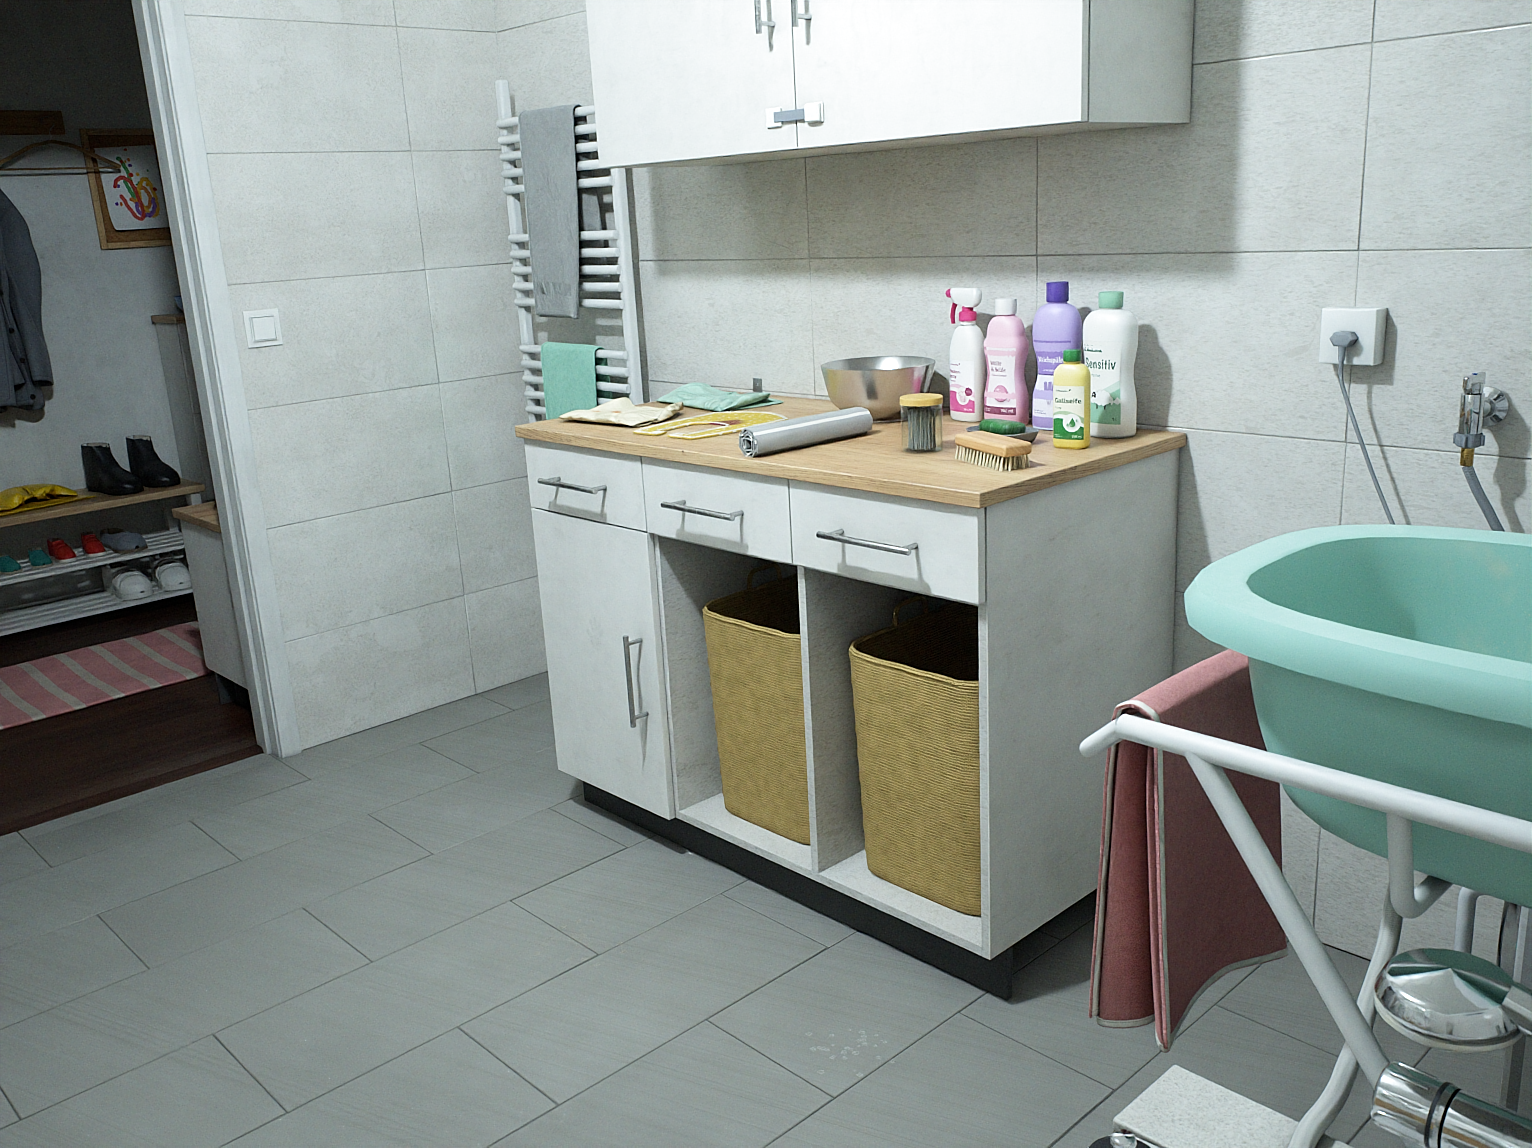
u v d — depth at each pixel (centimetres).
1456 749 101.1
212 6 304.8
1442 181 194.3
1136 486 226.7
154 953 254.5
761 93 245.5
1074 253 241.8
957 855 226.8
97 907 273.1
